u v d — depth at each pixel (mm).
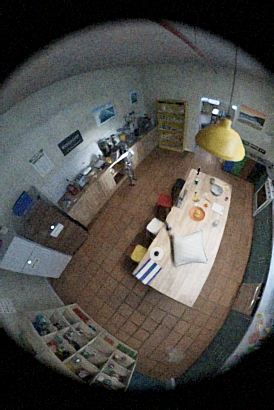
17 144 1158
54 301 1750
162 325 1556
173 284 1306
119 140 3358
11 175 1270
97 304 1918
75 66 778
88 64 907
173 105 2915
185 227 1699
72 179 2583
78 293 2066
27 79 385
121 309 1837
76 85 1432
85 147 2499
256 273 1319
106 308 1863
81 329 1316
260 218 1960
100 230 2880
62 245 2142
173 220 1790
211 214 1729
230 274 1831
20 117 962
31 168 1599
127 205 3159
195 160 3747
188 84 2100
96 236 2806
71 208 2234
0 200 1180
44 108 1244
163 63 1815
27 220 1309
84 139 2377
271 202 1642
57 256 2083
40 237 1604
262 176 2248
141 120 3334
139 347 1301
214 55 643
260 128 1769
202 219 1659
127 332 1532
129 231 2763
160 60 1496
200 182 2097
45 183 2000
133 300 1927
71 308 1726
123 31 260
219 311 1466
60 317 1198
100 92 1964
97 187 2716
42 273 1770
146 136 3505
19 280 1374
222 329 1114
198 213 1713
